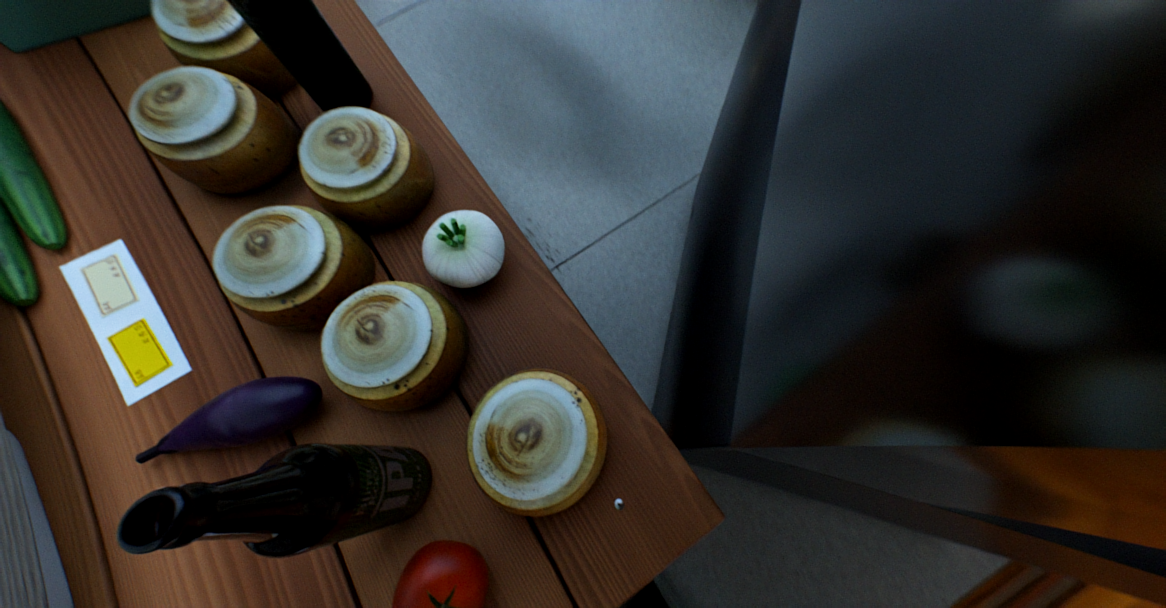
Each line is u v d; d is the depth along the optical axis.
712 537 1.094
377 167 0.439
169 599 0.398
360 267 0.446
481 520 0.398
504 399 0.359
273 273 0.401
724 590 1.061
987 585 1.049
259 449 0.429
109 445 0.440
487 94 1.553
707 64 1.536
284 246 0.406
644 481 0.400
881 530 1.084
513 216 1.400
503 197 1.424
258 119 0.482
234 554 0.404
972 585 1.049
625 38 1.592
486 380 0.436
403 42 1.639
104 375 0.460
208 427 0.393
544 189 1.424
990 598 1.039
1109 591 1.043
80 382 0.460
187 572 0.403
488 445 0.347
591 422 0.364
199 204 0.516
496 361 0.441
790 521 1.096
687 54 1.554
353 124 0.443
